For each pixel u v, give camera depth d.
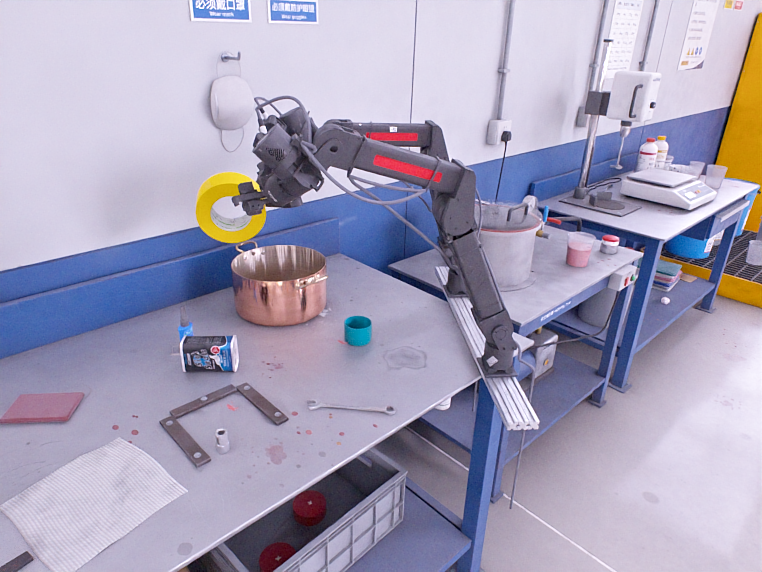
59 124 1.144
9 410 1.013
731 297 3.393
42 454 0.928
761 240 3.745
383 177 1.855
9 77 1.061
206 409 1.045
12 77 1.064
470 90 2.022
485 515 1.524
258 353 1.227
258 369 1.170
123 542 0.775
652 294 3.022
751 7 3.805
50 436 0.969
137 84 1.224
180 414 1.021
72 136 1.168
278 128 0.875
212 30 1.300
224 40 1.327
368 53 1.641
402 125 1.267
